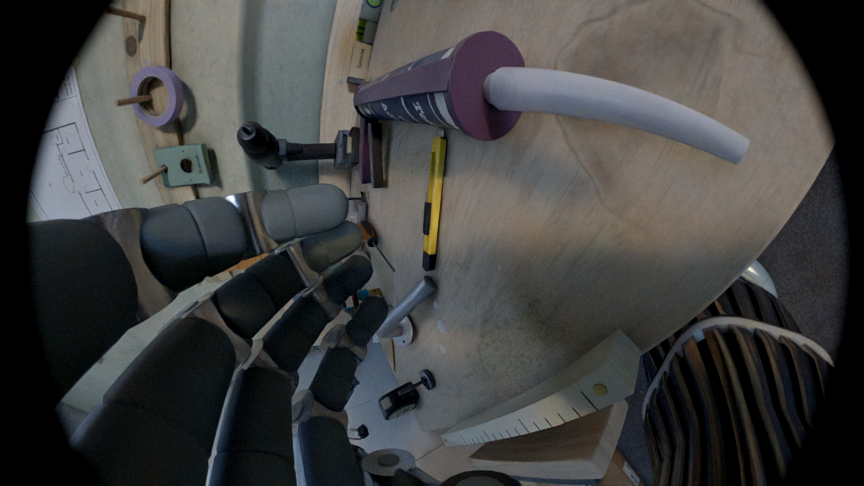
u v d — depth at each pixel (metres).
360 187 0.415
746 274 0.188
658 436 0.139
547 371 0.105
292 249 0.054
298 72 0.271
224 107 0.227
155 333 0.339
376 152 0.243
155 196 0.212
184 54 0.114
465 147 0.137
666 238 0.051
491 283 0.138
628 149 0.057
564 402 0.066
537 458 0.117
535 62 0.077
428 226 0.180
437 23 0.127
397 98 0.114
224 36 0.141
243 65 0.200
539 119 0.087
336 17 0.219
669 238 0.050
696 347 0.144
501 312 0.134
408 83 0.091
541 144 0.090
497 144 0.113
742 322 0.104
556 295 0.098
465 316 0.169
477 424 0.124
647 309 0.059
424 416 0.315
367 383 0.971
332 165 0.444
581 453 0.087
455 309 0.180
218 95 0.205
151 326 0.320
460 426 0.166
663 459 0.107
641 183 0.056
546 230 0.098
